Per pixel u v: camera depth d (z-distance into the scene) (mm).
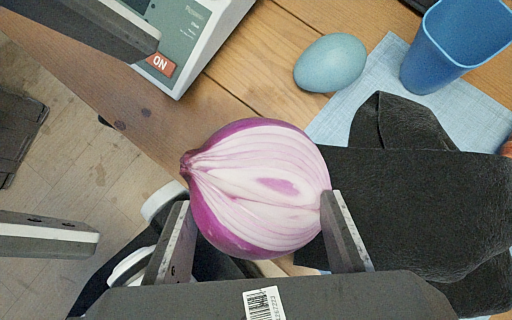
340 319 82
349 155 346
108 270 1013
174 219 142
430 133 302
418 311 82
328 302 86
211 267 956
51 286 1204
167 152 378
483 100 344
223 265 953
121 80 397
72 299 1189
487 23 276
